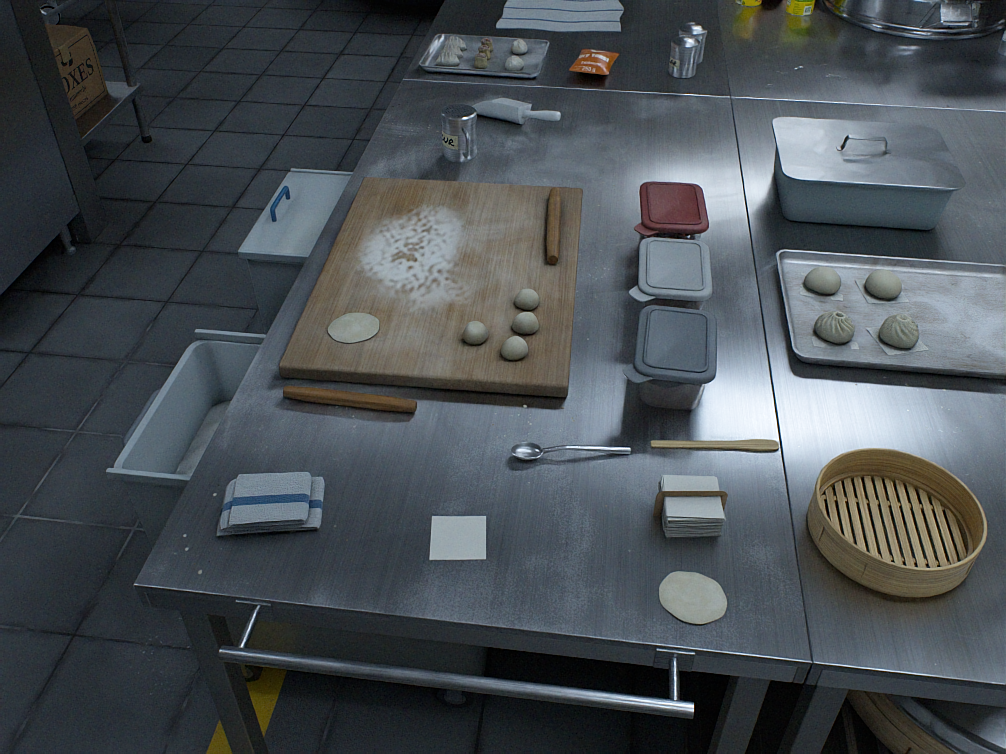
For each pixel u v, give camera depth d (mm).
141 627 1997
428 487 1231
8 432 2465
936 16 2408
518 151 1979
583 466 1260
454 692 1806
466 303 1508
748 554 1144
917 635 1055
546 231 1680
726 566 1130
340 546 1154
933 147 1767
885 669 1021
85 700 1865
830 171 1694
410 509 1201
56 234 2978
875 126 1838
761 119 2100
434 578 1117
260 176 3558
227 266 3078
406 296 1523
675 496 1168
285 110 4017
